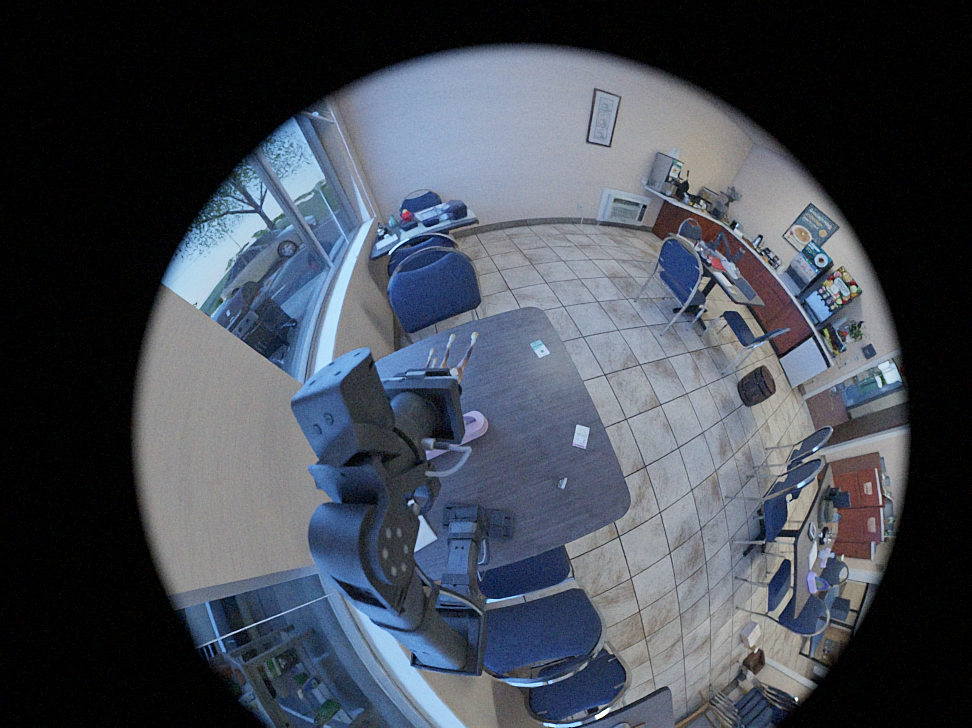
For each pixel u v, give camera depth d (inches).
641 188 58.43
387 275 35.49
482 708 17.39
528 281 70.09
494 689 25.11
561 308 66.61
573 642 16.93
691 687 29.15
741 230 52.46
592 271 72.98
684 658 35.53
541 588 31.42
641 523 50.80
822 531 18.27
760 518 44.37
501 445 25.59
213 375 4.95
